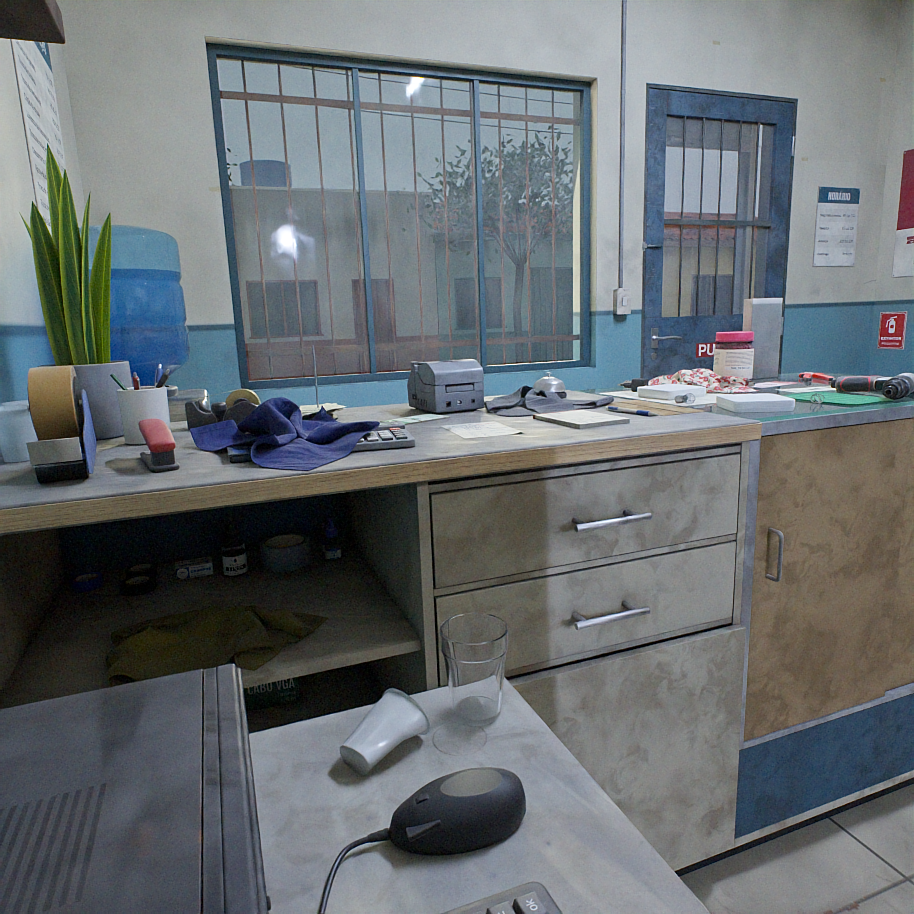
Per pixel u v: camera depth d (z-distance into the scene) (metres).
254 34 2.326
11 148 1.367
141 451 1.038
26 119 1.512
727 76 3.039
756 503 1.162
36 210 1.079
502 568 0.998
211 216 2.379
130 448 1.070
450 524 0.954
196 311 2.417
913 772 1.473
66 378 0.840
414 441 0.981
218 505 0.812
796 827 1.439
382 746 0.565
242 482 0.817
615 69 2.836
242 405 1.241
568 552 1.035
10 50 1.452
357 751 0.560
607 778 1.125
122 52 2.198
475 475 0.933
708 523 1.128
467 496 0.955
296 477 0.840
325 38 2.410
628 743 1.128
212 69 2.346
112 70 2.197
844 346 3.598
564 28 2.723
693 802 1.211
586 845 0.481
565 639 1.063
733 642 1.175
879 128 3.415
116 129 2.230
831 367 3.591
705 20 2.948
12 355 1.211
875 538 1.294
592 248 2.984
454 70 2.647
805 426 1.171
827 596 1.274
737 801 1.281
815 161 3.305
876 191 3.484
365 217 2.630
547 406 1.299
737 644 1.180
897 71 3.372
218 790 0.423
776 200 3.266
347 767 0.576
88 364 1.155
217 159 2.364
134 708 0.520
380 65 2.544
